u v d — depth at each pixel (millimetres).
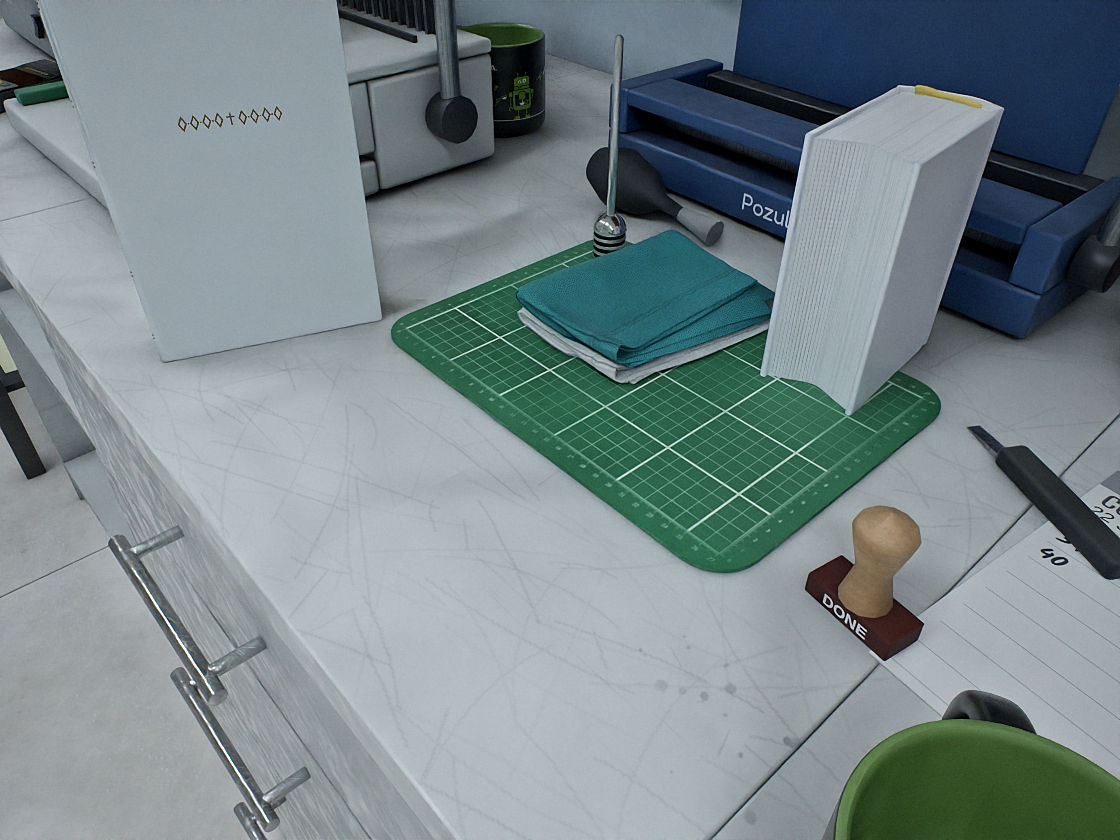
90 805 1167
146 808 1164
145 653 1365
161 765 1214
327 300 550
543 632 370
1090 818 231
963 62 622
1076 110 579
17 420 1619
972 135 438
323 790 598
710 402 499
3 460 1735
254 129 472
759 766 322
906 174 408
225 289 519
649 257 602
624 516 426
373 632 370
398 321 568
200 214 488
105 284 610
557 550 409
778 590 391
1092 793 227
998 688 349
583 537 416
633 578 395
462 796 311
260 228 506
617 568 400
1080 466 462
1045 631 372
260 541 412
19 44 1113
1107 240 520
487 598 385
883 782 240
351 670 354
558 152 825
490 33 864
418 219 702
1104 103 564
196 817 1155
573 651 363
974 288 560
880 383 510
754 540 411
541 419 485
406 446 470
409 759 323
